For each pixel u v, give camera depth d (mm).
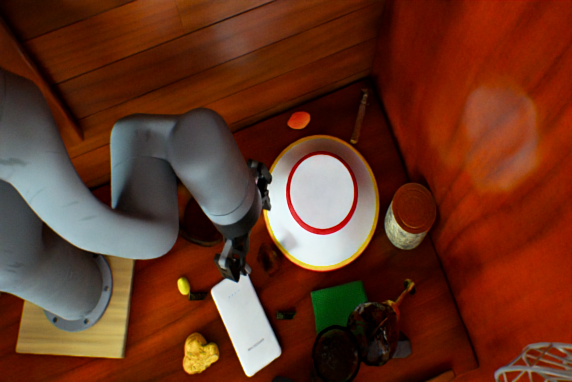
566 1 482
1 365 932
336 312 934
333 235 944
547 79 536
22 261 676
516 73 584
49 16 653
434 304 948
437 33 740
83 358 933
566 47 497
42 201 523
